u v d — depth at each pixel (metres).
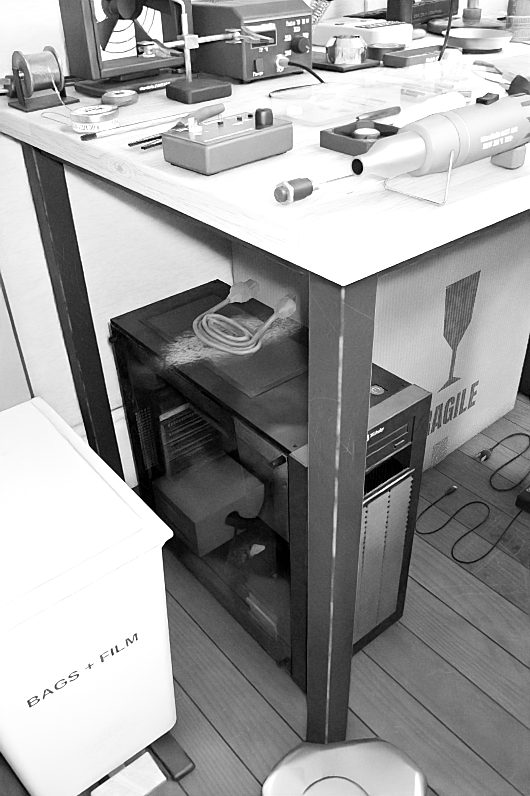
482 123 0.496
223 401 0.857
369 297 0.544
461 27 1.178
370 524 0.905
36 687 0.717
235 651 1.089
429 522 1.304
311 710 0.894
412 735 0.964
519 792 0.890
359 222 0.471
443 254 1.124
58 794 0.845
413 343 1.177
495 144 0.510
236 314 1.039
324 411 0.601
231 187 0.541
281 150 0.603
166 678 0.877
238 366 0.920
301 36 0.884
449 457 1.456
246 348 0.946
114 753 0.884
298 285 1.110
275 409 0.839
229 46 0.866
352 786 0.702
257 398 0.859
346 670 0.835
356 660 1.068
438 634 1.100
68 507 0.745
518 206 0.551
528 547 1.243
